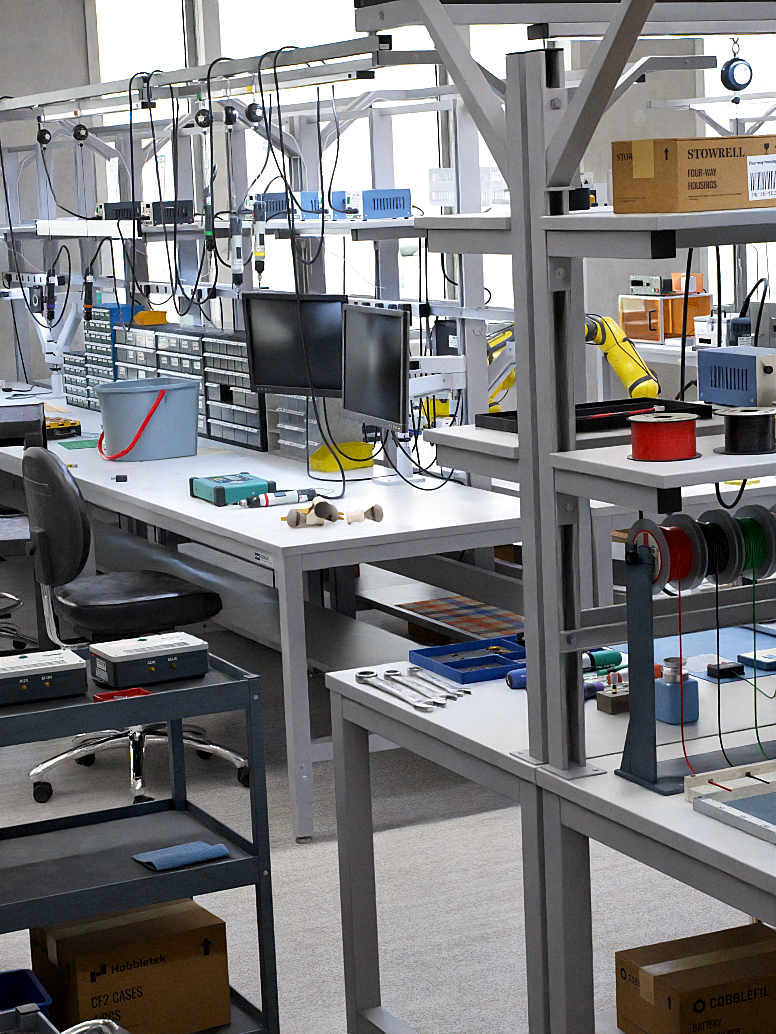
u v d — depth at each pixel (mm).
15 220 10811
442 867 5614
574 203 3331
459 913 5261
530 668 3254
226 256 11729
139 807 4299
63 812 6260
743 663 3822
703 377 3646
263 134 7526
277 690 7629
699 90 12858
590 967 3253
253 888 5515
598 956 4935
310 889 5487
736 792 3022
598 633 3192
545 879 3257
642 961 3726
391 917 5255
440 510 6208
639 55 12665
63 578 6197
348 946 3966
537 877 3278
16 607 8112
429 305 6737
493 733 3444
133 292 7648
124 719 3784
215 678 3998
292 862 5710
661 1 3759
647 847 2982
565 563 3202
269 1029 3986
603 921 5161
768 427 3024
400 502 6392
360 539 5814
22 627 8923
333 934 5155
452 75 3273
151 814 4298
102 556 8852
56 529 6165
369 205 6415
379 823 6017
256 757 3906
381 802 6217
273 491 6457
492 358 7978
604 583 6182
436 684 3770
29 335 11252
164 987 3993
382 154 7002
